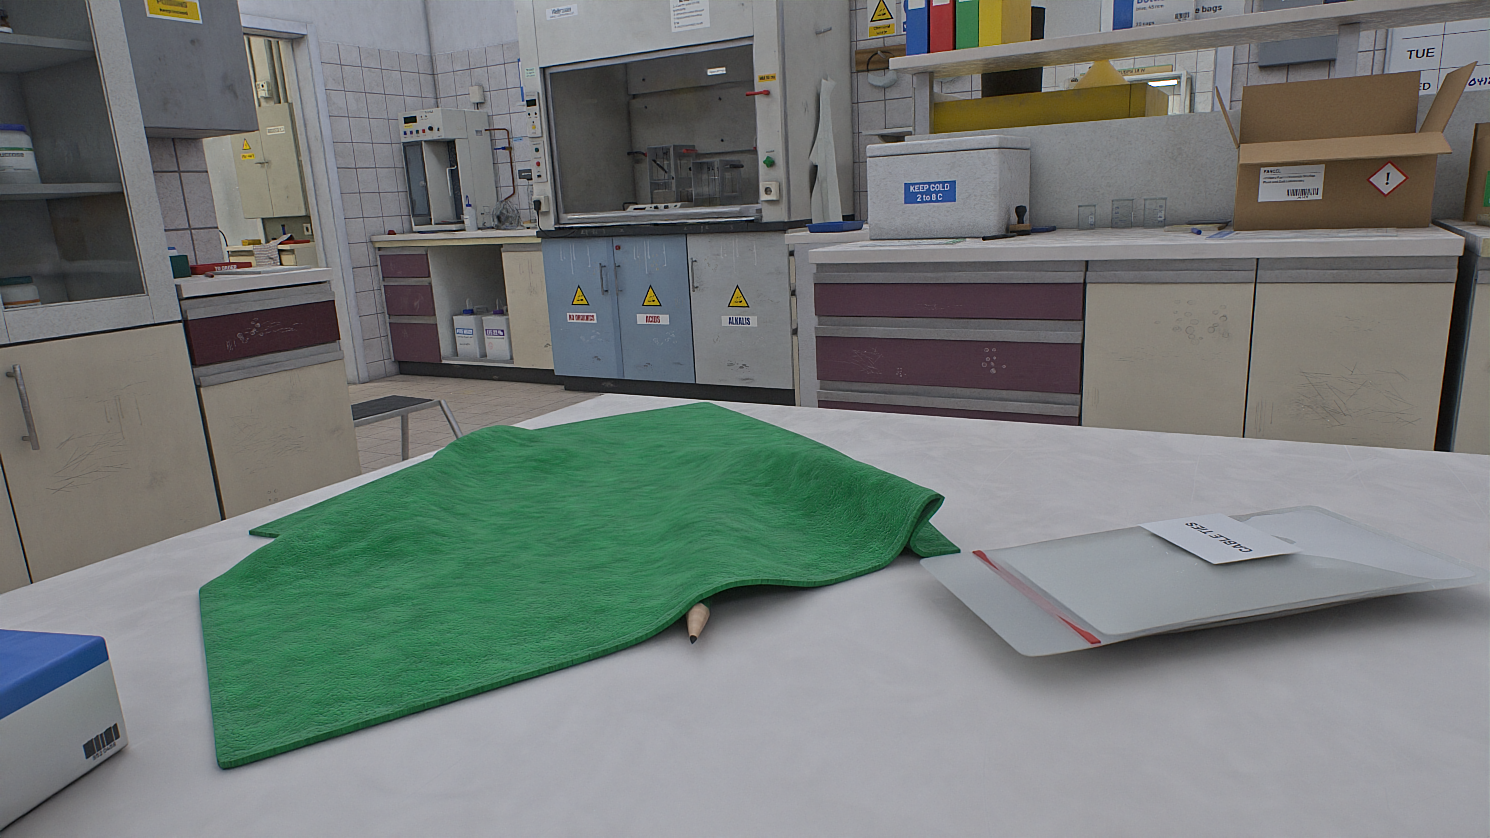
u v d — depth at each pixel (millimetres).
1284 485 381
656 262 4774
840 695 240
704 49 4393
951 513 369
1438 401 1607
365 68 5805
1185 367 1790
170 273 2068
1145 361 1822
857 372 2128
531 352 5521
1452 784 194
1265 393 1734
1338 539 288
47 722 212
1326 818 186
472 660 265
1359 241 1595
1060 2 2350
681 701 242
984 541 339
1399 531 328
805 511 362
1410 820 184
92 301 1940
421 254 5775
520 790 208
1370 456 413
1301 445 434
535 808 202
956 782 203
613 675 257
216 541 382
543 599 304
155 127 2209
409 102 6112
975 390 2019
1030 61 2417
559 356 5239
